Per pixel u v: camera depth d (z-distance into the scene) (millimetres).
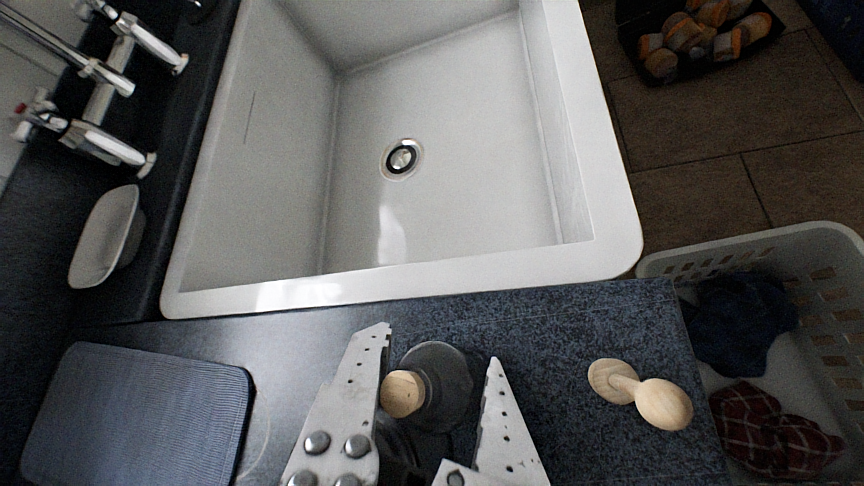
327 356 243
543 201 465
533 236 453
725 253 747
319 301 278
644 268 753
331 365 239
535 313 201
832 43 984
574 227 306
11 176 352
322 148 633
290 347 257
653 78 1161
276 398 247
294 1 582
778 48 1048
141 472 265
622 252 206
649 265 769
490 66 582
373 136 629
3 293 334
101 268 370
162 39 462
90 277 358
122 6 477
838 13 1015
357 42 657
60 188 386
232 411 253
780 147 957
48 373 355
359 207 583
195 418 263
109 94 400
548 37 294
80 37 430
